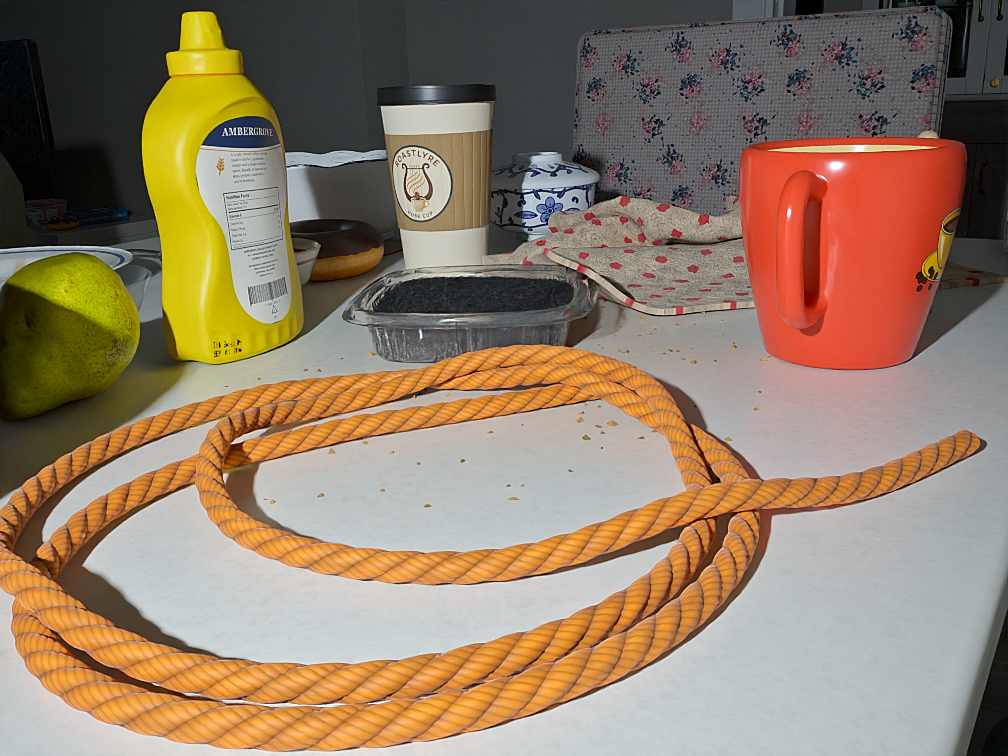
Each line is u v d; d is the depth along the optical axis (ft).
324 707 0.757
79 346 1.535
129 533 1.134
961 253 2.580
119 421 1.523
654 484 1.210
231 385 1.685
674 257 2.395
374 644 0.889
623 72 4.302
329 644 0.892
